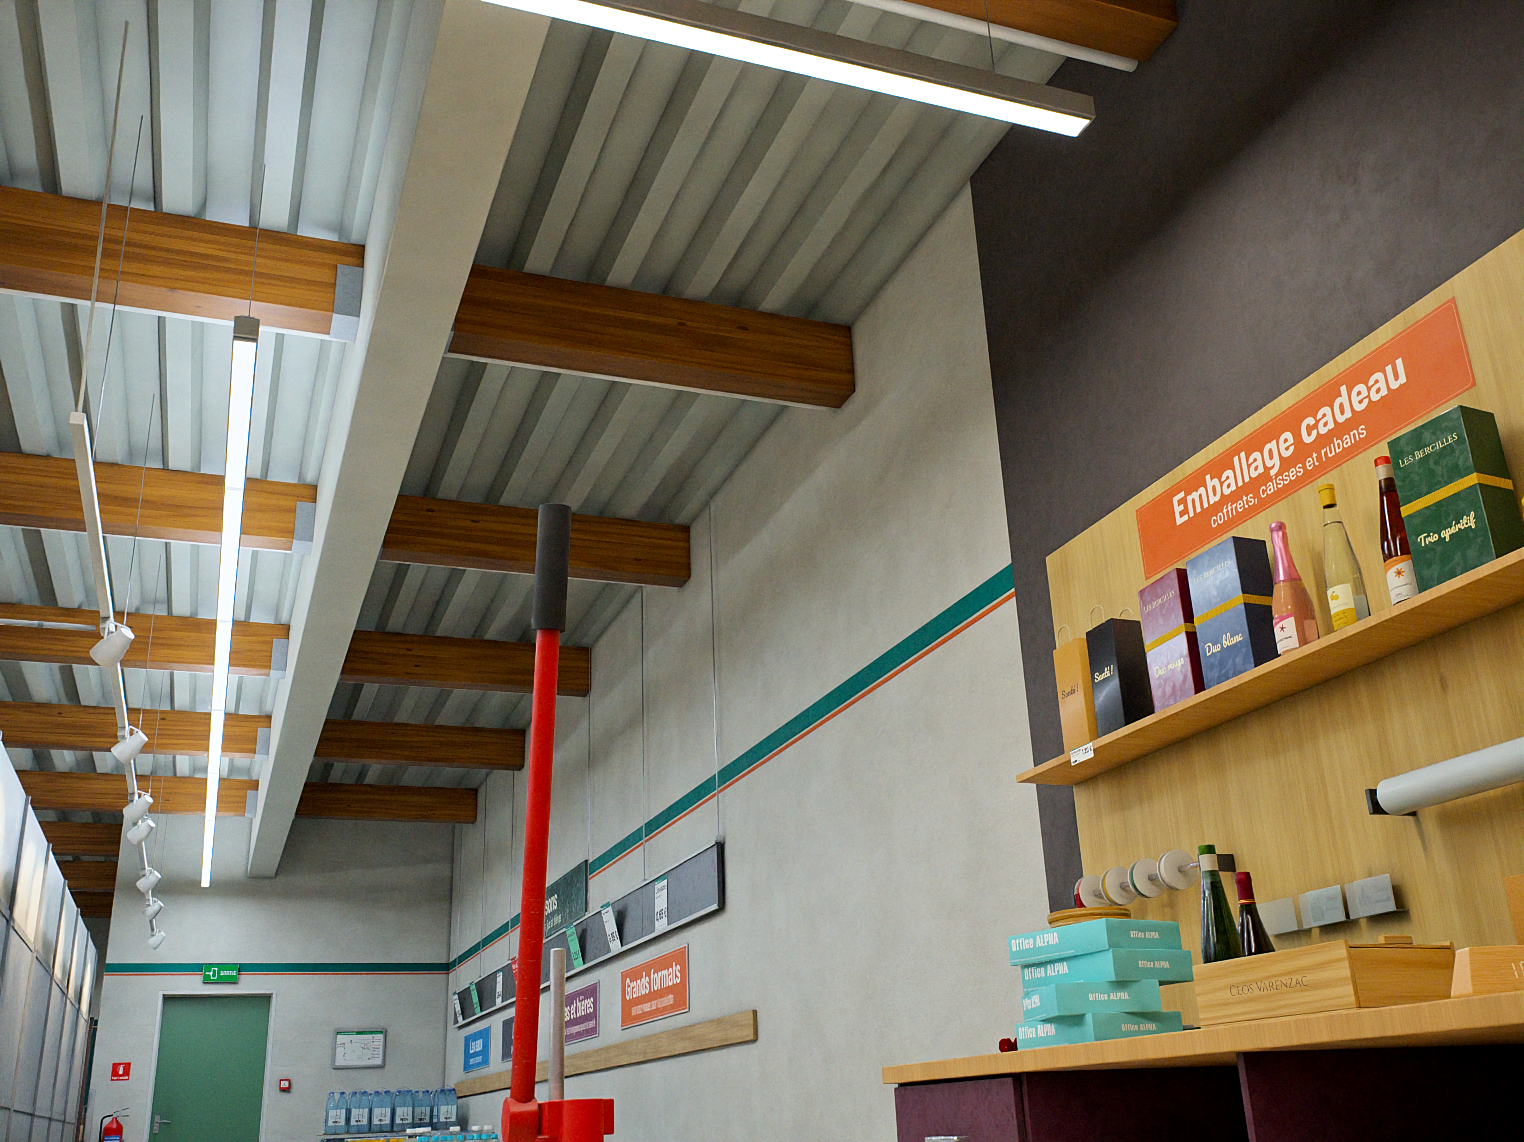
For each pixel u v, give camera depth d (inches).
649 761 314.53
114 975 504.30
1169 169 150.71
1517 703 102.78
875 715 206.75
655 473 277.86
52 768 486.54
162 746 409.50
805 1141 215.94
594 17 120.25
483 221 156.30
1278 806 124.99
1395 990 84.85
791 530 245.72
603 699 358.58
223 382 246.00
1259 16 138.98
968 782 179.12
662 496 297.62
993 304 184.58
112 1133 481.23
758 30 124.14
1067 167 170.37
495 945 462.08
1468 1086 97.32
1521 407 104.86
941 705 187.86
